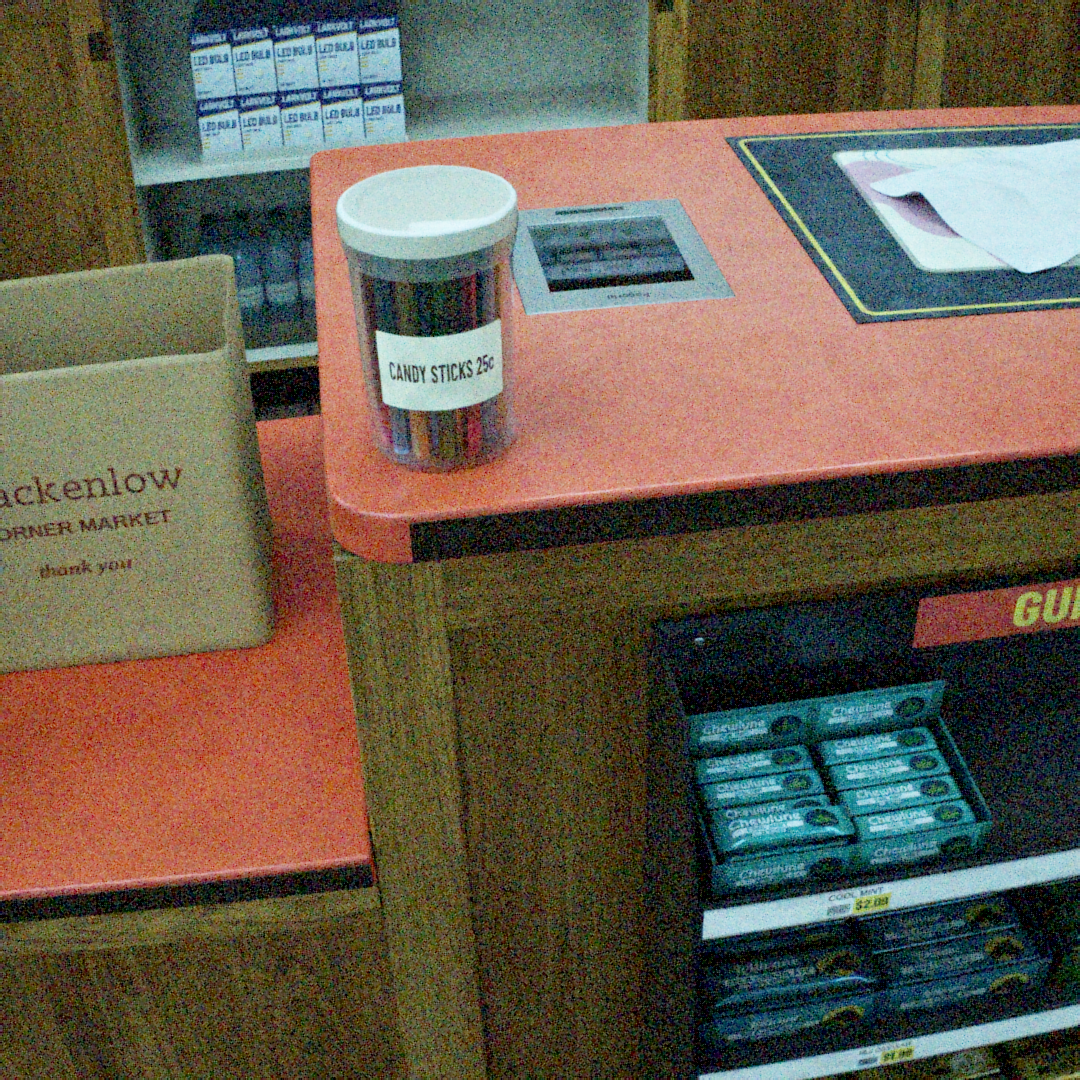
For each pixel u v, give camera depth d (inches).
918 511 40.00
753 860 39.07
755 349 43.10
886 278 46.62
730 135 57.19
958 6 99.87
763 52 100.11
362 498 37.41
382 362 36.66
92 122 95.69
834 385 41.35
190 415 45.84
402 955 47.25
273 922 45.55
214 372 45.07
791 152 55.49
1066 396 40.68
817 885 39.79
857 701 42.26
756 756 42.35
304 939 46.52
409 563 37.68
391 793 43.03
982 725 44.62
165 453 46.53
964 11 100.14
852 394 40.93
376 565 38.36
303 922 45.73
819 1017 42.94
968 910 45.26
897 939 44.49
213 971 46.85
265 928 45.66
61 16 91.24
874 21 99.79
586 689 42.14
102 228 100.32
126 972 46.34
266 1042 49.34
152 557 48.65
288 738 47.67
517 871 46.06
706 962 44.12
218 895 43.42
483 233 34.63
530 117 106.32
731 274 47.12
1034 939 44.48
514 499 37.20
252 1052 49.57
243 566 49.29
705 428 39.66
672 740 39.17
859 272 46.99
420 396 36.81
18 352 51.15
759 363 42.43
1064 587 42.13
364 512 37.01
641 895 47.58
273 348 110.41
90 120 95.59
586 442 39.24
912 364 42.24
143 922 44.78
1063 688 44.55
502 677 41.43
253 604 50.25
